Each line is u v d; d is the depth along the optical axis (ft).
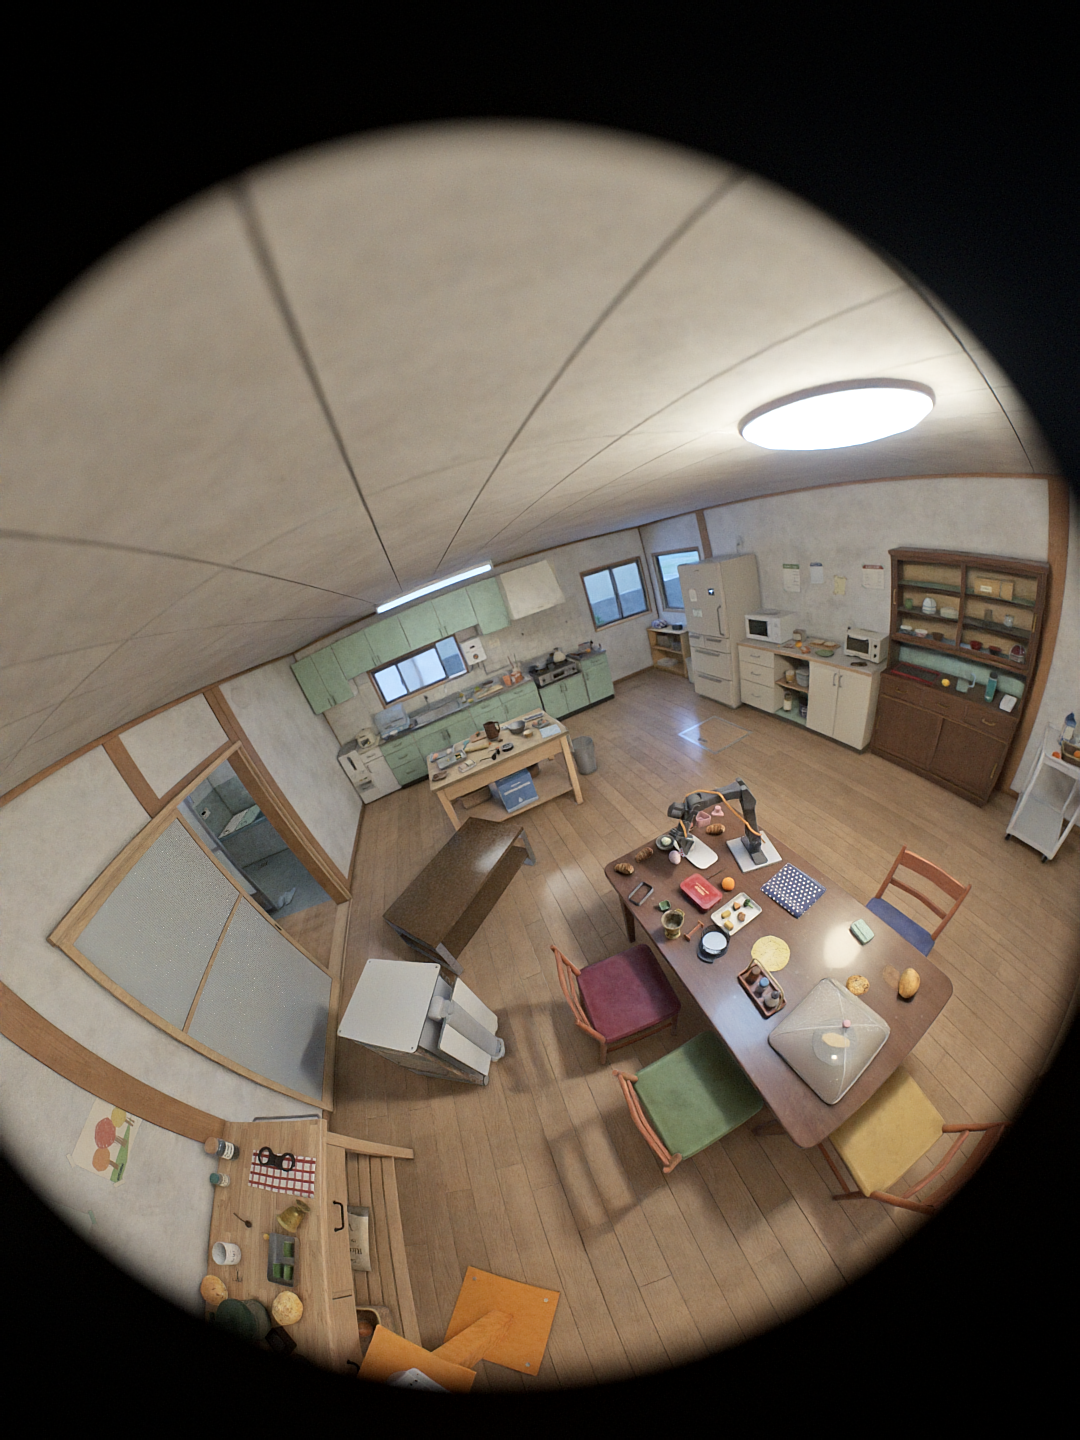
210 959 4.542
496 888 8.858
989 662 3.402
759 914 3.953
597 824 10.364
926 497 3.671
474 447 1.648
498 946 7.835
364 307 0.435
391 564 4.759
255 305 0.295
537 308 0.581
